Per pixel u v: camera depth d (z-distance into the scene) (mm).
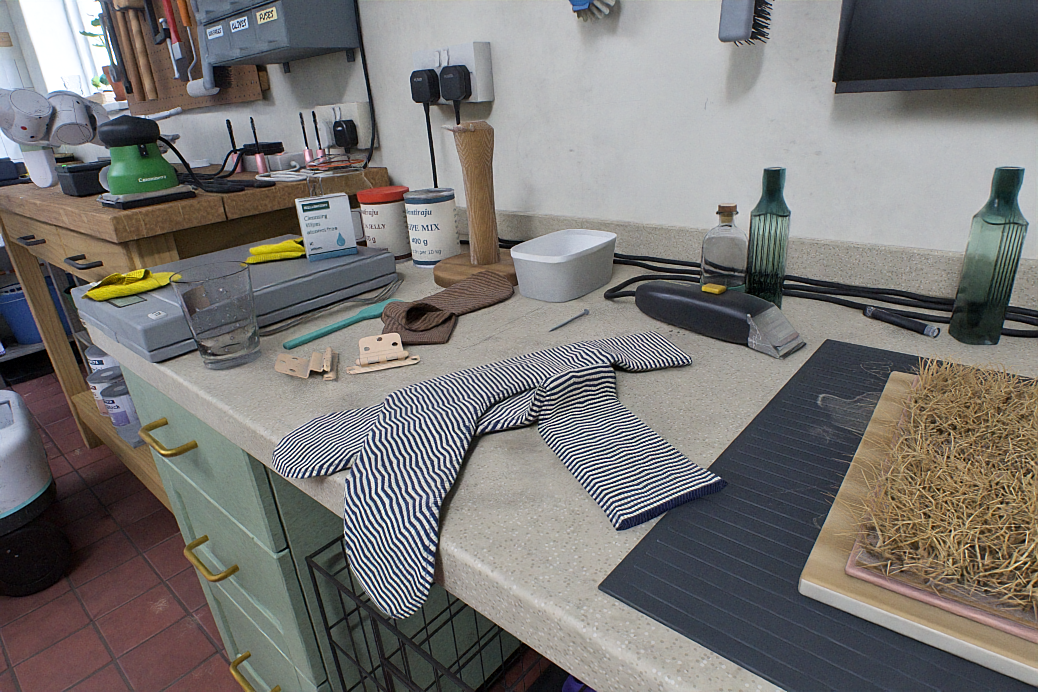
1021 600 232
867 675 241
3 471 1302
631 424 428
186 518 911
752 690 244
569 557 323
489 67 942
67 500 1764
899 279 656
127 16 1735
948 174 607
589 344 551
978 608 246
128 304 681
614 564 316
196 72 1561
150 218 877
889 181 644
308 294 737
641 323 631
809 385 472
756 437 411
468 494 382
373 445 415
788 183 714
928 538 272
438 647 894
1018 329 548
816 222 708
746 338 544
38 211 1150
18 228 1586
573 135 892
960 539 275
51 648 1254
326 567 702
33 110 1235
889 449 329
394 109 1134
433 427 430
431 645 881
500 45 923
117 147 882
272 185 1013
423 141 1111
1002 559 257
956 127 589
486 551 332
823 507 340
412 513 355
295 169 1222
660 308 613
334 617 727
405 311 633
